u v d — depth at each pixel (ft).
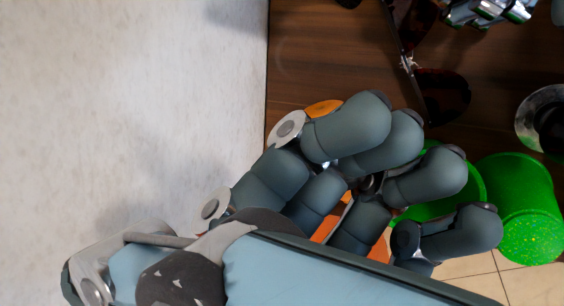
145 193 0.844
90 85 0.651
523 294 4.870
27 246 0.588
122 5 0.688
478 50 1.148
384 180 0.397
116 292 0.239
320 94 1.346
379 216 0.405
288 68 1.351
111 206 0.749
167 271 0.170
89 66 0.642
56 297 0.658
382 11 1.195
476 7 0.844
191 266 0.172
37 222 0.598
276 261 0.166
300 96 1.372
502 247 0.979
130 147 0.772
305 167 0.365
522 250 0.966
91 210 0.701
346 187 0.412
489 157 1.228
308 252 0.171
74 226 0.669
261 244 0.179
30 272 0.601
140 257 0.235
